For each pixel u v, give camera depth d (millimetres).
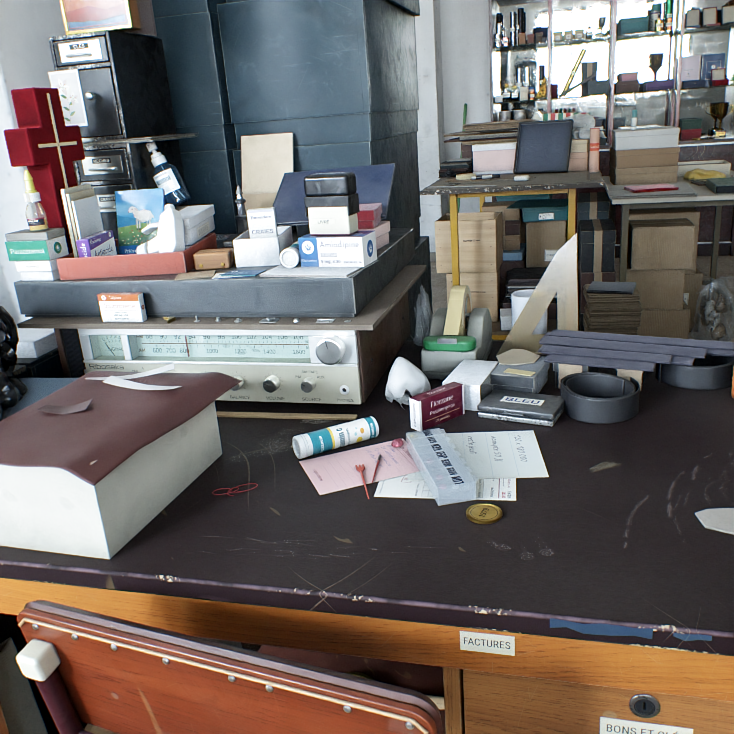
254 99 1508
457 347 1186
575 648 674
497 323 3621
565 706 723
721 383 1088
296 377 1115
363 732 558
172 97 1627
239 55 1486
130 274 1189
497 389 1110
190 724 650
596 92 5298
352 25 1414
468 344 1182
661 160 3631
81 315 1207
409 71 1823
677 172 3630
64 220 1269
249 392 1144
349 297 1072
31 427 832
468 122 5903
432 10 5401
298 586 704
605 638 631
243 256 1189
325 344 1062
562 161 3585
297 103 1490
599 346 1156
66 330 1293
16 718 1114
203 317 1150
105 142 1362
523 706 736
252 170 1535
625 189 3445
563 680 689
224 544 784
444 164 3862
